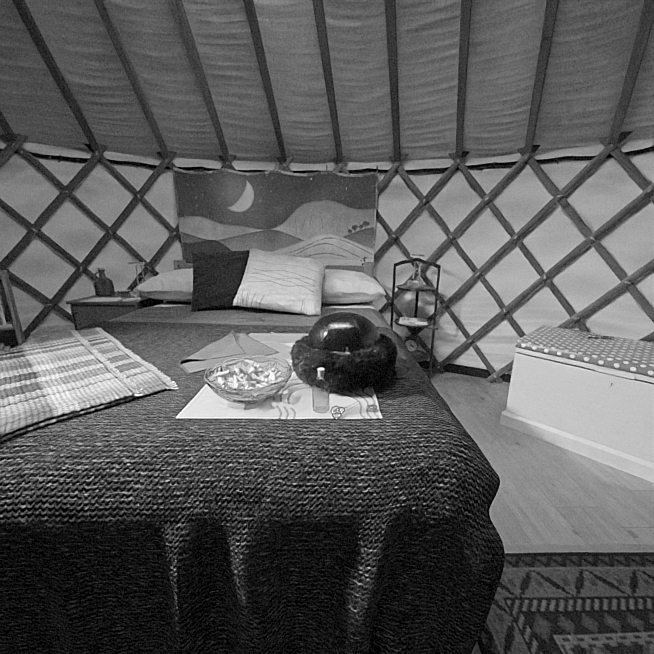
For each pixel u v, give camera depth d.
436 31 1.487
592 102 1.659
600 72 1.513
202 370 0.968
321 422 0.703
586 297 2.063
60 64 1.653
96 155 2.168
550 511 1.262
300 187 2.328
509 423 1.836
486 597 0.617
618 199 1.888
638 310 1.927
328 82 1.747
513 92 1.699
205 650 0.645
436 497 0.600
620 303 1.970
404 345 1.333
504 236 2.227
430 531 0.601
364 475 0.608
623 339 1.783
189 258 2.437
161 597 0.625
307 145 2.254
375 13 1.440
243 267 1.879
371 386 0.880
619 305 1.975
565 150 1.967
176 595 0.587
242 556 0.581
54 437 0.644
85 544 0.586
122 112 1.940
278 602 0.622
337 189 2.333
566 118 1.776
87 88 1.780
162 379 0.892
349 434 0.666
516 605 0.929
